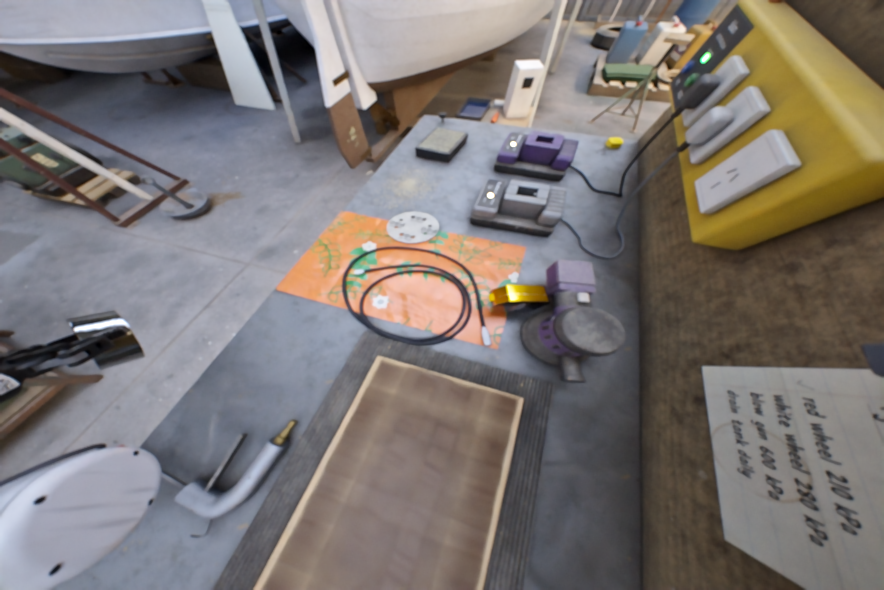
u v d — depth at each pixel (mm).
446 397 347
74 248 1664
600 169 649
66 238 1713
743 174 269
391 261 505
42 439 1087
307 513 286
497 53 3323
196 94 2858
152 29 1960
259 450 342
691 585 231
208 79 2811
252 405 372
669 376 334
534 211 498
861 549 159
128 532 189
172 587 277
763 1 391
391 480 300
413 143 730
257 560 280
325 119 2497
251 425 358
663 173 529
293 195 1900
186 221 1776
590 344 300
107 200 1914
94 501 181
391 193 616
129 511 195
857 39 276
